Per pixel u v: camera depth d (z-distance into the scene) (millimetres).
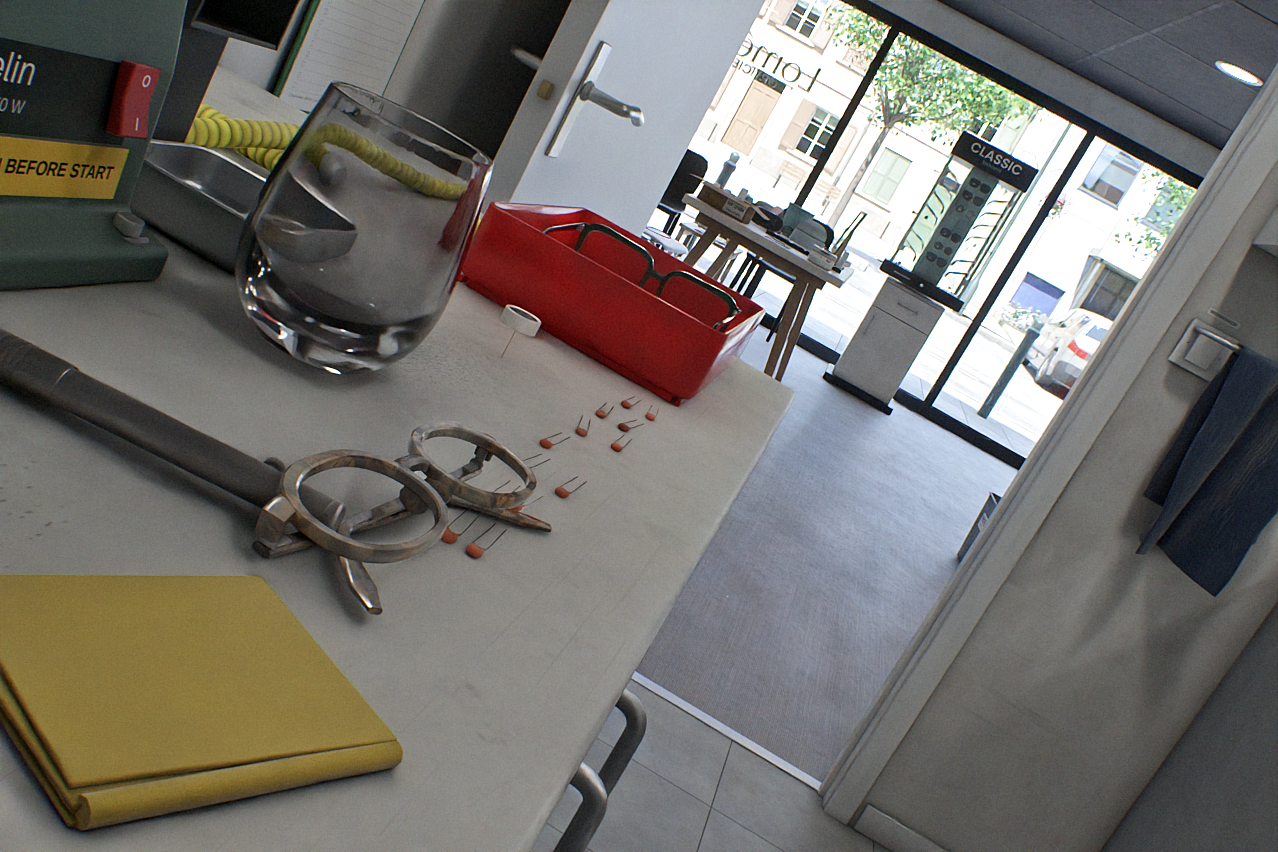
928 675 2331
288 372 457
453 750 285
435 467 383
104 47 418
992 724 2336
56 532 285
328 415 438
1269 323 2138
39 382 331
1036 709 2316
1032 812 2347
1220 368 2156
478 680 320
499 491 454
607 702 345
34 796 210
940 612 2368
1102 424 2203
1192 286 2140
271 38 591
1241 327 2148
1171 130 8071
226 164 610
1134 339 2173
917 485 6127
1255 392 2069
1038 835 2352
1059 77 8152
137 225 455
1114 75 7567
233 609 281
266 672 265
